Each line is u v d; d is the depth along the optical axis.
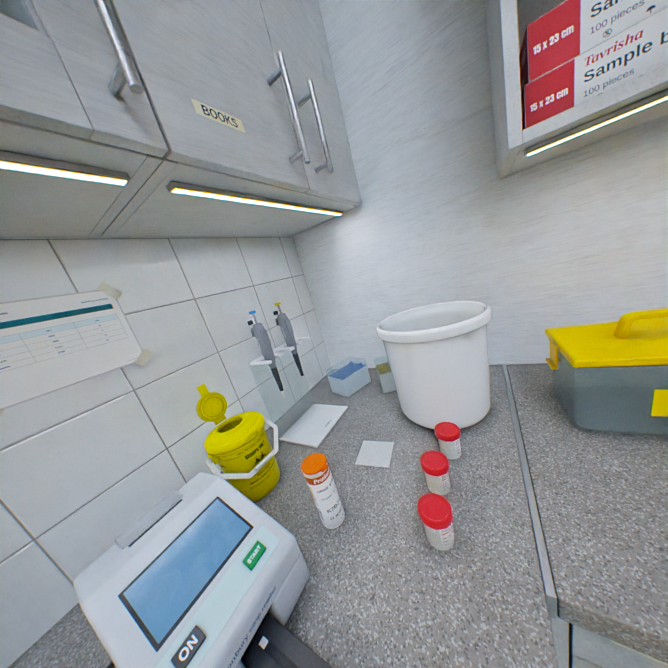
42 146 0.228
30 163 0.233
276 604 0.284
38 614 0.365
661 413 0.379
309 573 0.336
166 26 0.292
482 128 0.569
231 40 0.373
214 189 0.395
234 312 0.692
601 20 0.320
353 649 0.265
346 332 0.982
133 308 0.494
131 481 0.469
